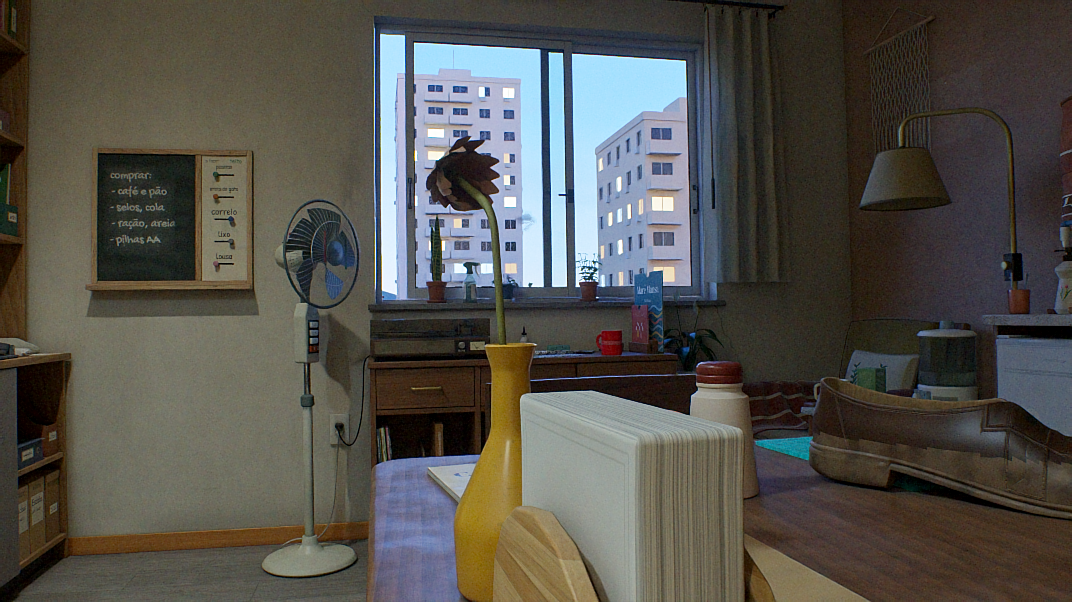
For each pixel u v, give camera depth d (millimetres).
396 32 3194
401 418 3035
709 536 194
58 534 2726
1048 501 522
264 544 2927
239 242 2939
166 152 2883
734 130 3222
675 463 191
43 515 2602
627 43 3373
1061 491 517
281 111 2990
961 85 2792
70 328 2813
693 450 193
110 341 2841
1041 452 534
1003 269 2364
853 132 3456
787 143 3442
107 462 2828
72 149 2828
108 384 2836
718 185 3317
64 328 2808
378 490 650
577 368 2776
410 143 3174
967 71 2761
